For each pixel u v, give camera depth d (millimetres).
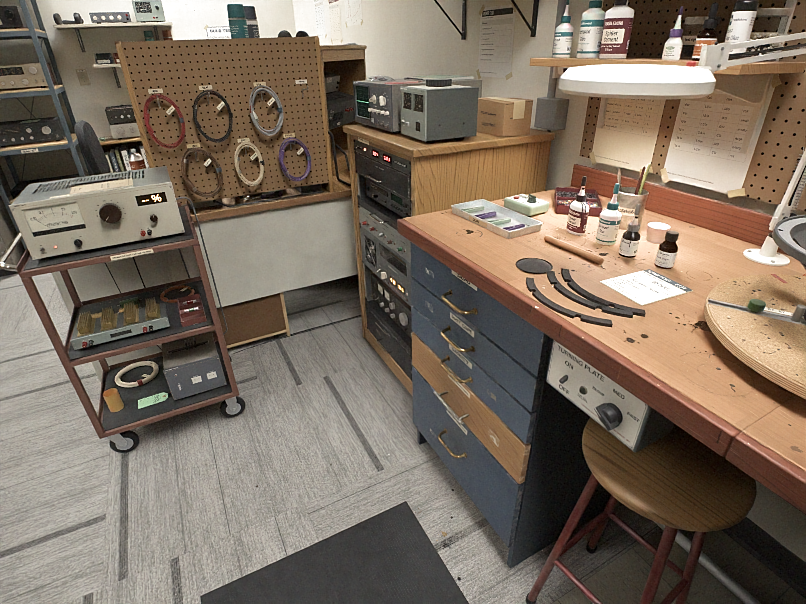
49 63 3199
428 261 1234
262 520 1446
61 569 1305
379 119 1585
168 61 1592
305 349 2275
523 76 1668
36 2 2995
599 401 761
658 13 1155
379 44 2592
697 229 1168
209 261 1889
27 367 2180
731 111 1062
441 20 2020
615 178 1376
